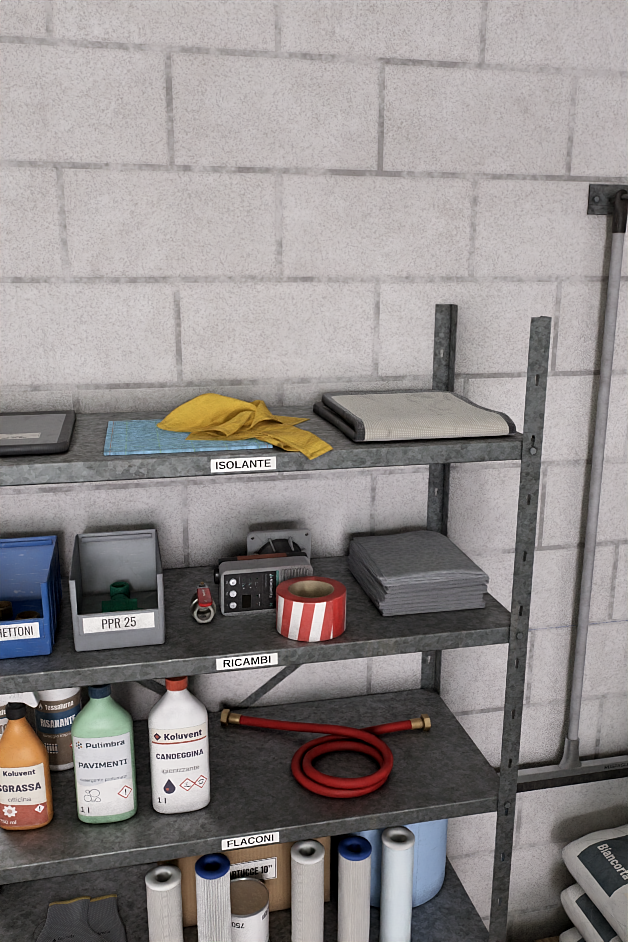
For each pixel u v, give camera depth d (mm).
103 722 1413
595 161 1706
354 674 1880
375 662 1884
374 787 1541
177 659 1328
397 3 1547
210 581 1650
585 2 1622
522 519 1397
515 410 1805
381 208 1634
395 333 1704
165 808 1477
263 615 1492
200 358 1630
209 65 1503
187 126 1521
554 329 1778
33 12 1423
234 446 1300
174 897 1477
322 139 1578
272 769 1615
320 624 1382
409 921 1622
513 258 1719
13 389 1568
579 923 1959
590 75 1660
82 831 1438
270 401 1682
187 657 1333
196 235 1571
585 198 1721
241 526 1734
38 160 1481
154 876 1489
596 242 1750
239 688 1826
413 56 1577
